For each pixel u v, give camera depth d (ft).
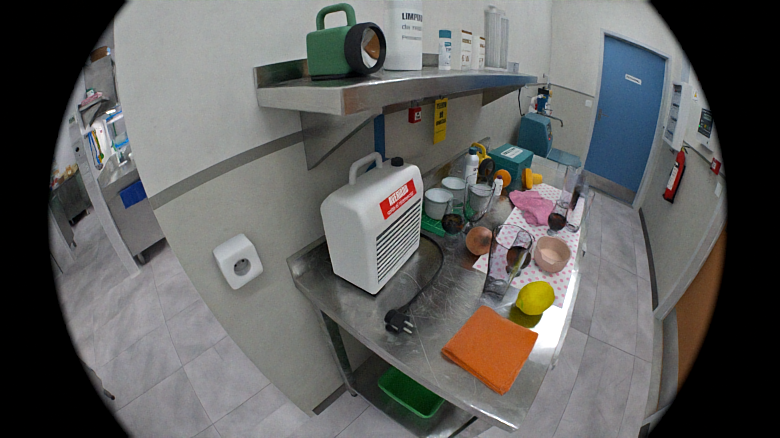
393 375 3.290
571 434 2.510
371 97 1.002
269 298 1.962
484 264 2.139
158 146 0.969
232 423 2.912
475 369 1.358
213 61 1.024
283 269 1.989
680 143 4.208
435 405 2.951
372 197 1.570
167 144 1.010
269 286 1.926
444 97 2.894
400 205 1.743
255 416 3.126
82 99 2.949
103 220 4.197
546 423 2.842
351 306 1.835
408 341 1.594
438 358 1.480
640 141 6.962
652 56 4.843
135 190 4.943
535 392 1.189
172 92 0.919
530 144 5.498
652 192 6.595
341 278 2.059
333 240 1.786
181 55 0.862
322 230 2.189
